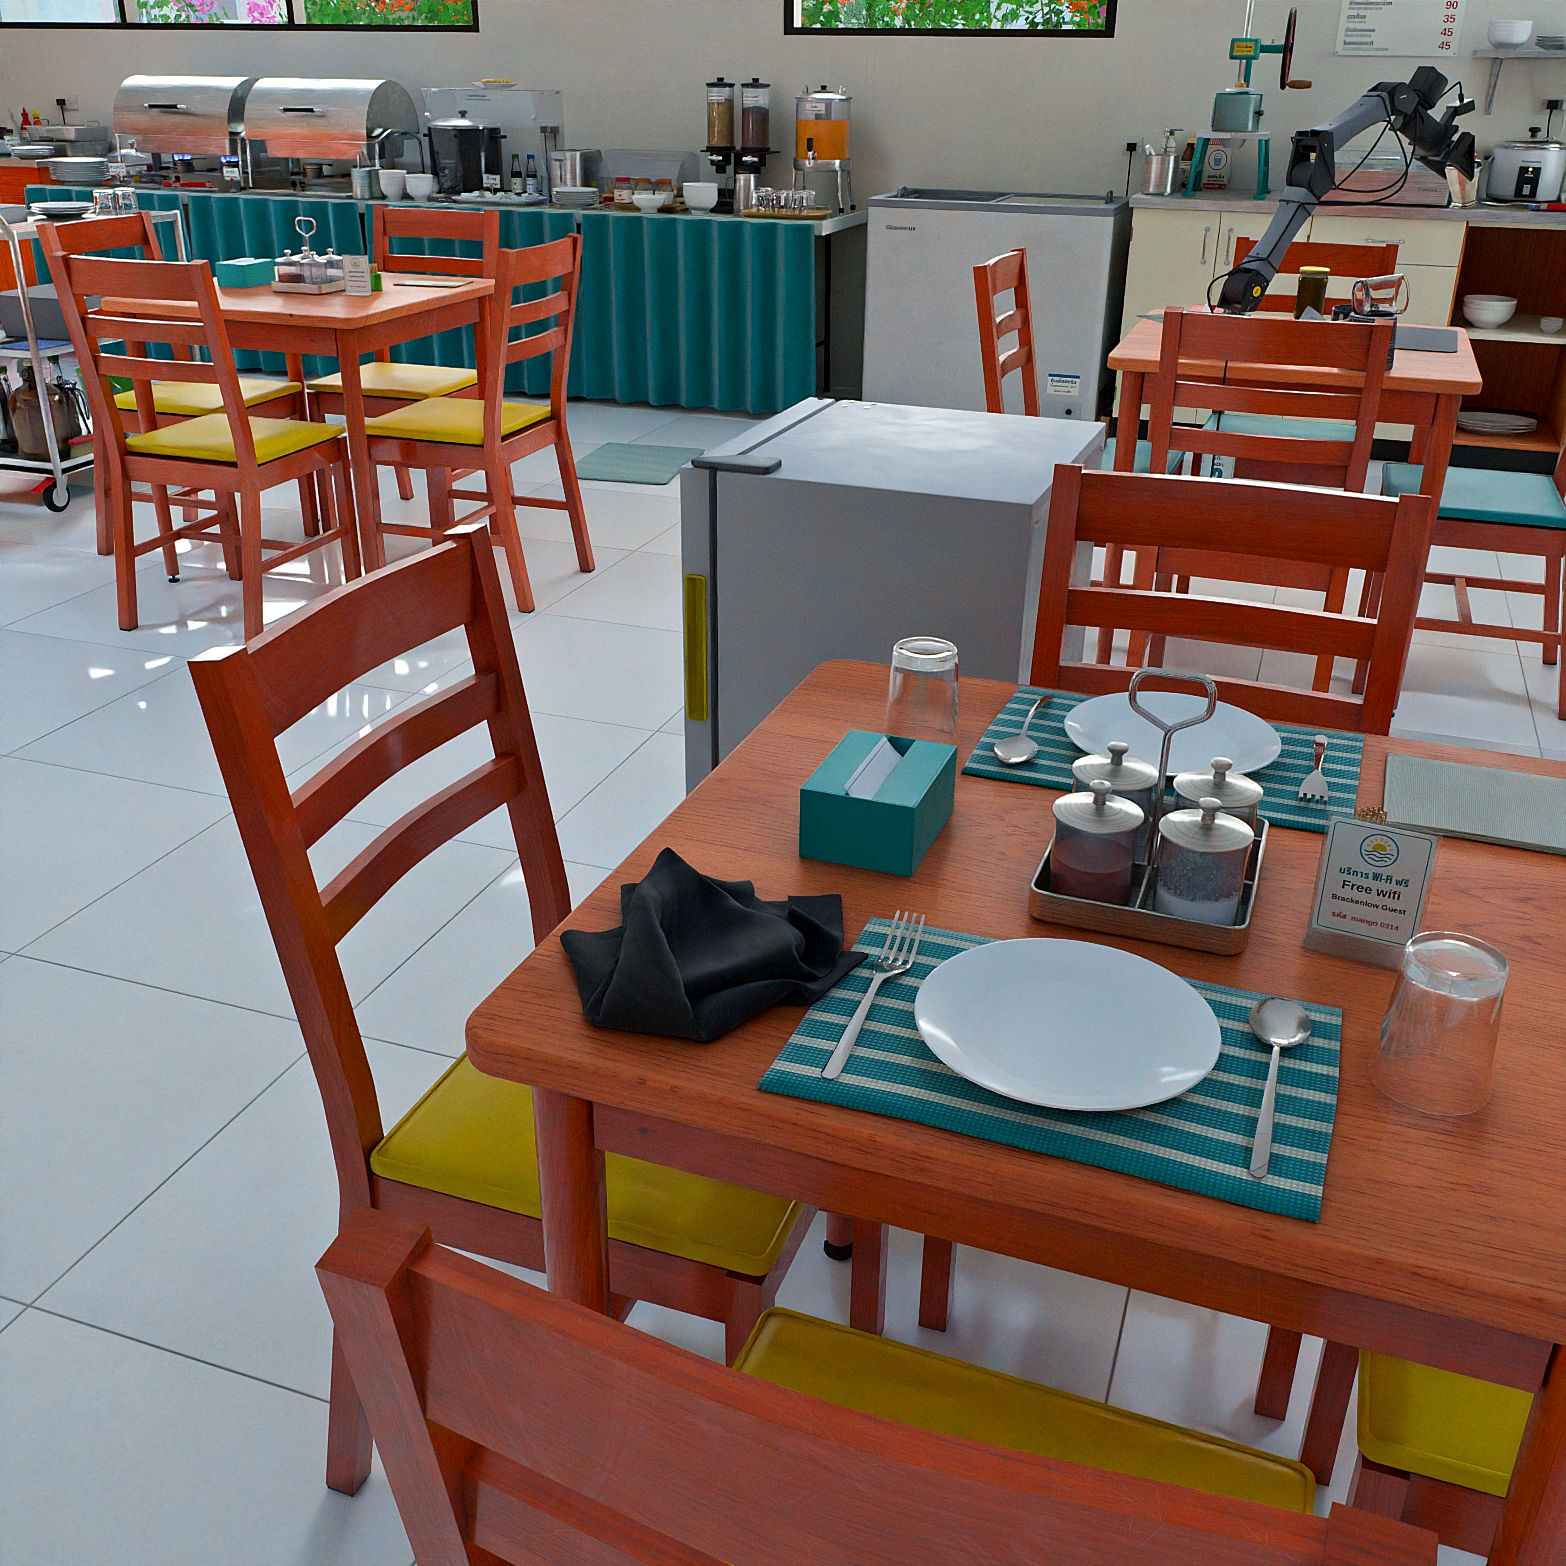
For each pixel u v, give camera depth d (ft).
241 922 8.447
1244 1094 3.081
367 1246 1.976
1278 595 13.837
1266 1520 1.639
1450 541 11.049
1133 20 19.151
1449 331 11.907
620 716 11.136
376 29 22.566
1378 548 5.546
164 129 22.309
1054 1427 3.547
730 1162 3.313
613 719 11.085
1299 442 9.640
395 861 4.641
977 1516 1.703
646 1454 1.872
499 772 5.099
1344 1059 3.210
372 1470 5.197
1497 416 18.644
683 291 19.845
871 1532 1.763
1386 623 5.560
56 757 10.381
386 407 14.441
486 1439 2.026
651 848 4.026
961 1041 3.164
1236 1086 3.105
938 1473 1.692
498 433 12.612
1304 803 4.292
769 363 19.986
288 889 4.077
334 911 4.301
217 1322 5.794
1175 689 5.931
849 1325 5.816
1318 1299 2.920
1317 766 4.438
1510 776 4.454
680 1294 4.220
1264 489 5.639
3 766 10.241
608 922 3.681
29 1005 7.693
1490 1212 2.787
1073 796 3.731
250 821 4.026
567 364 13.513
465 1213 4.384
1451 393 10.160
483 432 12.762
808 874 3.908
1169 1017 3.248
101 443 13.988
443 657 12.178
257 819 4.014
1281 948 3.609
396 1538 4.961
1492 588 12.247
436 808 4.821
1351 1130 2.996
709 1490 1.842
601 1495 1.949
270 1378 5.552
